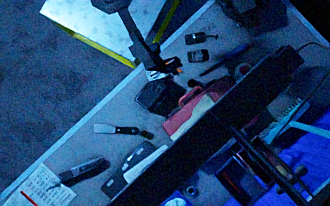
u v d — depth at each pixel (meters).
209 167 2.881
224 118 1.653
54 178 2.888
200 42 2.891
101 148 2.893
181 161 1.672
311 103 2.880
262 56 2.889
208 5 2.900
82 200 2.889
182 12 3.795
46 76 3.801
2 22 3.814
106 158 2.891
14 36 3.811
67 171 2.855
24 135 3.794
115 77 3.793
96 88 3.793
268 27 2.892
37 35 3.808
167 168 1.673
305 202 1.489
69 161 2.894
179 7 3.796
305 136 2.710
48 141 3.791
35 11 3.812
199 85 2.892
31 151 3.791
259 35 2.892
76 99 3.794
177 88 2.893
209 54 2.894
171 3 3.797
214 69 2.892
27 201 2.893
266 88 1.673
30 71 3.803
